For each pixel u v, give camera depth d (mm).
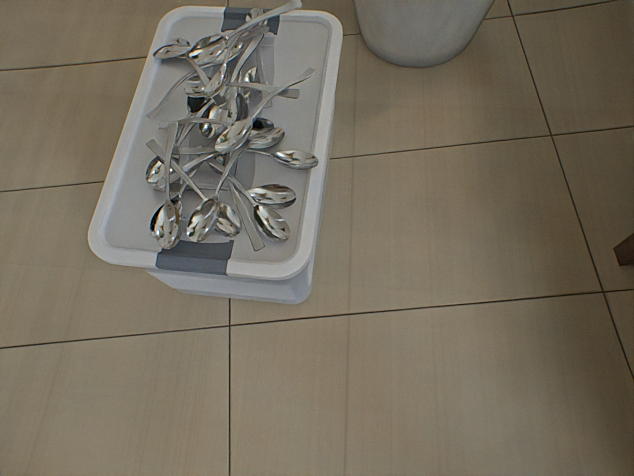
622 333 744
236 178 636
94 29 1082
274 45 719
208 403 746
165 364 774
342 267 818
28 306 830
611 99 914
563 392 716
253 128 616
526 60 967
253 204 592
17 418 757
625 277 778
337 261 822
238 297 809
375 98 954
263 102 607
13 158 956
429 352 752
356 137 921
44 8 1116
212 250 591
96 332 803
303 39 718
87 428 744
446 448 697
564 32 986
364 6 873
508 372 733
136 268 844
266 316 793
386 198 864
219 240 598
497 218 834
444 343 756
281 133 651
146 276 837
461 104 934
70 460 727
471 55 980
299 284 811
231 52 716
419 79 965
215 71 710
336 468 697
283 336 778
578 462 680
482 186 860
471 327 763
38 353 796
